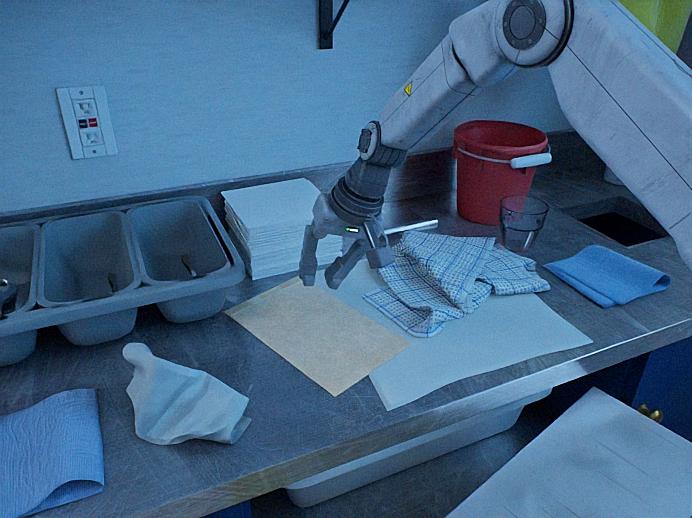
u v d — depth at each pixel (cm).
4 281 85.7
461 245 98.7
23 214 89.8
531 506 63.9
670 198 37.6
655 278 88.7
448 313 80.3
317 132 107.5
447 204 119.1
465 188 109.3
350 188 65.8
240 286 89.9
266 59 96.9
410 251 92.8
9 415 64.6
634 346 80.4
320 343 76.6
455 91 50.4
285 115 103.1
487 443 99.3
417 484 91.6
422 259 89.7
